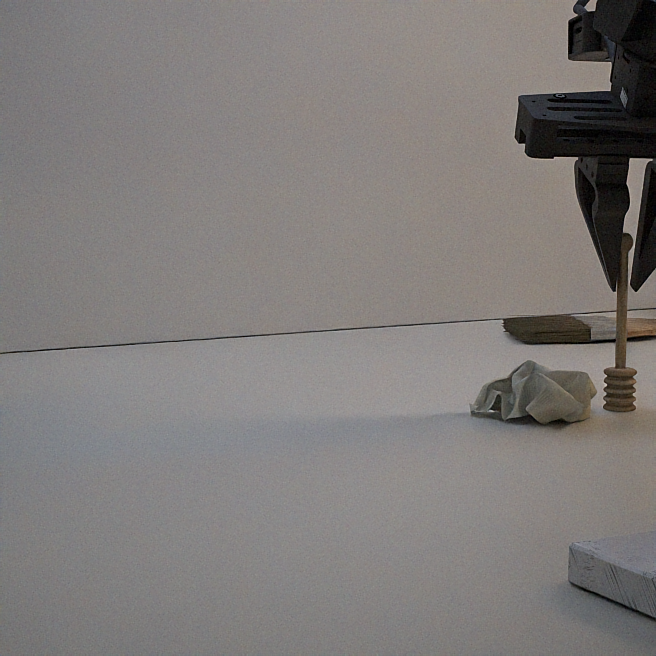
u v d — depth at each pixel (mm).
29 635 609
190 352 1308
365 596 657
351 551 723
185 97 1350
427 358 1276
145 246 1349
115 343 1347
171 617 630
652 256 1030
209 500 817
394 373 1205
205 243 1372
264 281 1400
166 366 1238
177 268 1364
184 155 1355
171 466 894
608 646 595
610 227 1012
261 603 647
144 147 1339
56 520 778
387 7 1423
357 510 796
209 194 1369
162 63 1338
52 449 939
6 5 1276
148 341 1359
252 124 1379
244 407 1069
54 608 641
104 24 1312
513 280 1513
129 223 1340
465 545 733
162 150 1346
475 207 1485
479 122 1477
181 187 1357
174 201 1356
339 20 1404
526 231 1513
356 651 590
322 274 1424
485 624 621
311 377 1187
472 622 623
